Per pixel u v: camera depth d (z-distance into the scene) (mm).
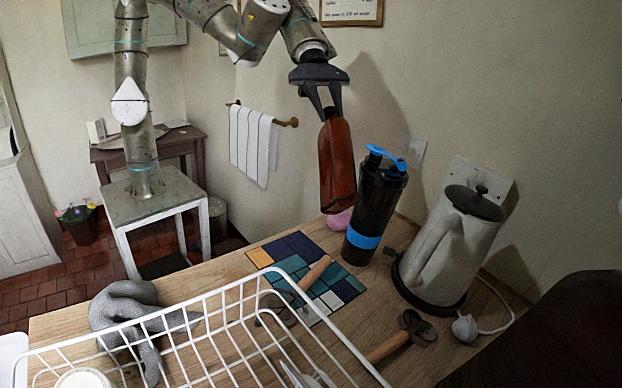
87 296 1561
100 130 1755
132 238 2059
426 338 332
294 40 492
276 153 1101
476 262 310
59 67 1542
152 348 341
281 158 1147
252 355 354
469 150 427
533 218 320
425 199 570
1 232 1488
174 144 1709
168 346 394
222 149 1696
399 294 430
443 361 298
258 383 313
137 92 727
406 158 591
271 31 533
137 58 683
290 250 568
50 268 1779
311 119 901
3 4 1150
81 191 2083
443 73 428
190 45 1663
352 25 590
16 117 1481
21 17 1249
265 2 467
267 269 368
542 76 252
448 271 340
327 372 331
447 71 417
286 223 1252
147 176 955
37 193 1672
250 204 1551
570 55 205
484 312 347
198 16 590
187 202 972
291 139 1044
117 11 605
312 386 201
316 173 964
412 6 425
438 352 313
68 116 1746
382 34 530
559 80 230
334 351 359
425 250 326
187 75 1877
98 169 1551
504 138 347
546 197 292
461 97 409
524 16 243
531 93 277
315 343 377
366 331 379
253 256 562
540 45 238
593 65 183
